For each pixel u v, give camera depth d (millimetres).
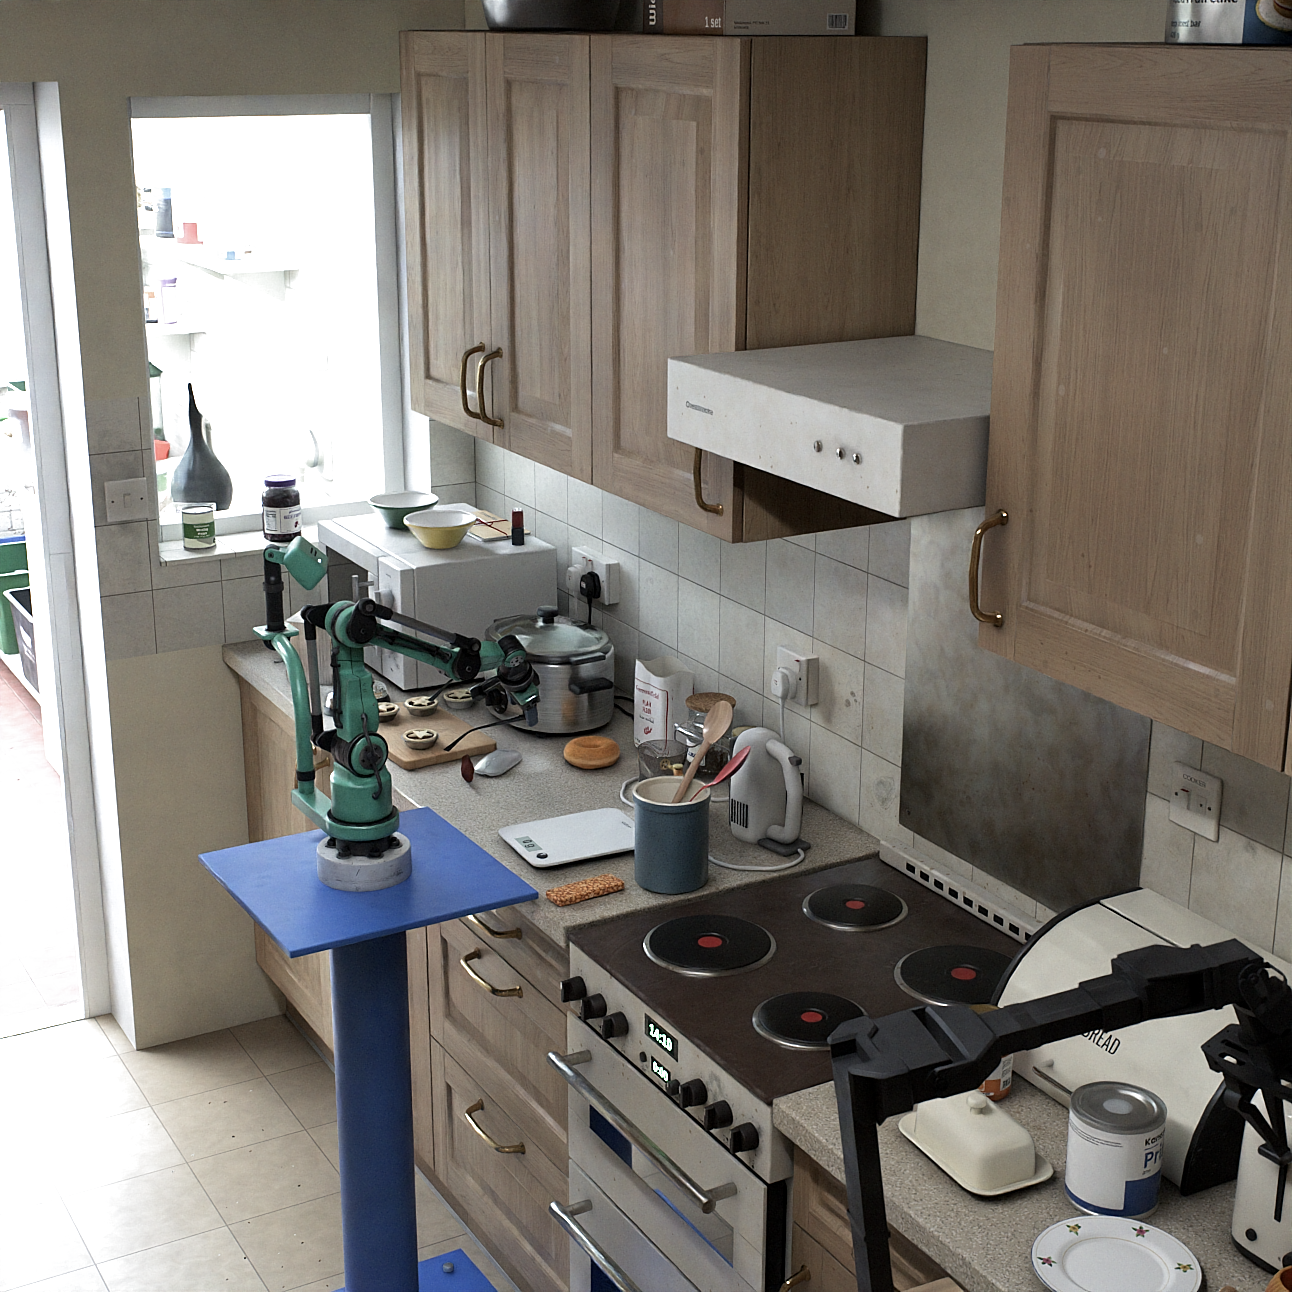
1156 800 2711
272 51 4032
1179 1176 2309
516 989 3231
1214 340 2067
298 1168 3993
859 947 2926
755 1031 2683
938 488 2401
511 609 4040
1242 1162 2173
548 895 3059
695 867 3083
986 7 2783
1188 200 2071
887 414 2409
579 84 3161
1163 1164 2331
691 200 2920
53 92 3878
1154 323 2138
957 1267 2202
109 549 4124
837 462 2477
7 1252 3719
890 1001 2766
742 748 3243
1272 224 1986
